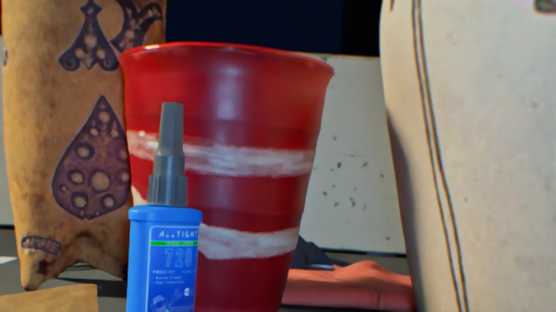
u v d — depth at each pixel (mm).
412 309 509
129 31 481
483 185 325
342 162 1009
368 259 963
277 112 381
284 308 508
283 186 396
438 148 343
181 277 357
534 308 323
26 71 479
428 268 371
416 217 374
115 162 495
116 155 494
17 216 505
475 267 339
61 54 474
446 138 337
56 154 485
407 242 395
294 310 502
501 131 311
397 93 366
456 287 353
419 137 355
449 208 345
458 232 344
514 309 330
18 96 486
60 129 481
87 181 494
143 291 348
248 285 403
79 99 479
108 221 513
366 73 991
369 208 1016
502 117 309
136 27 484
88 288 436
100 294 514
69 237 511
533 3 289
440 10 323
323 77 399
